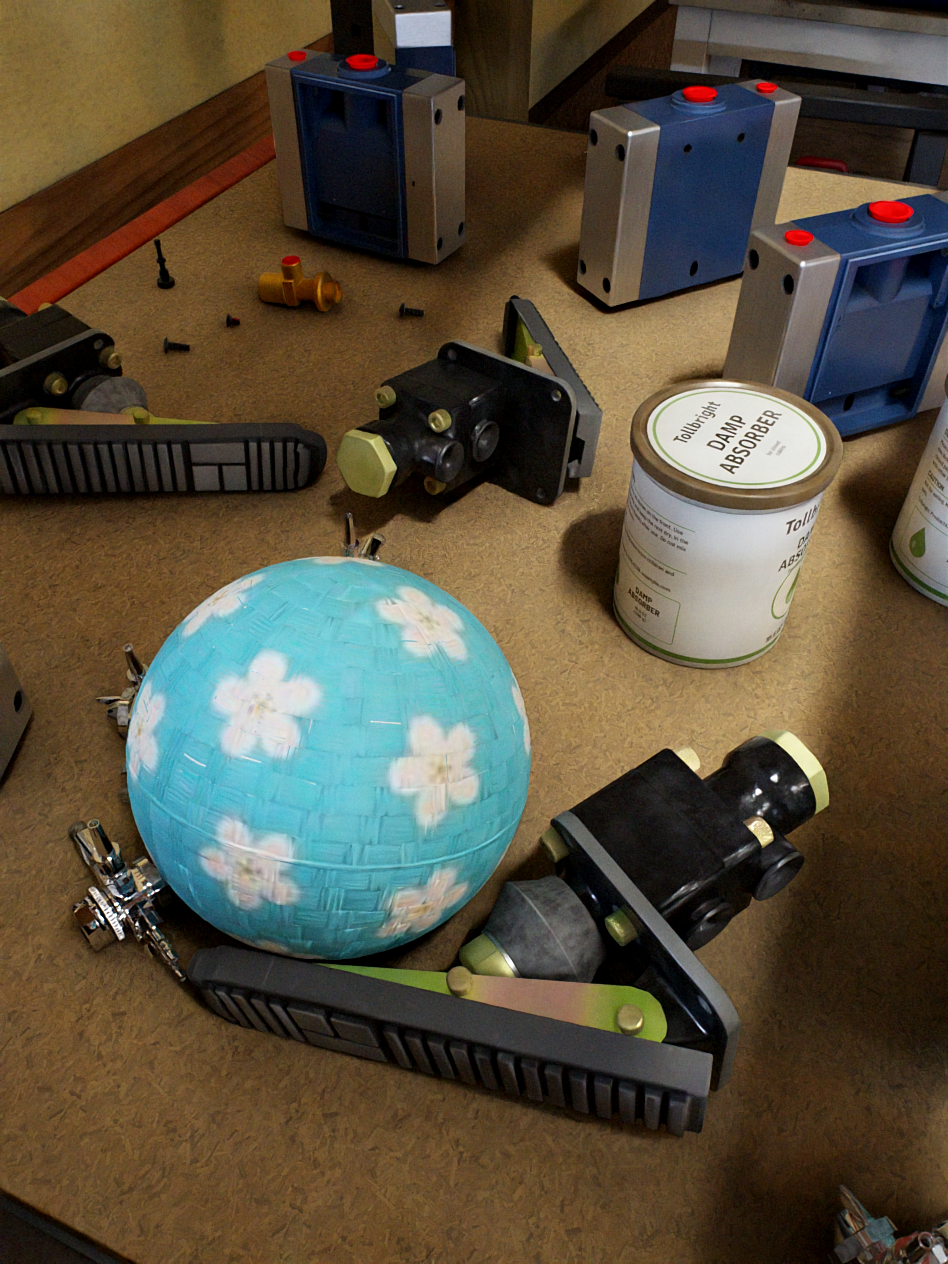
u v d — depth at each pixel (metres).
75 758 0.575
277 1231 0.408
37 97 1.338
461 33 2.347
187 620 0.432
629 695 0.610
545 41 2.882
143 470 0.715
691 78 2.084
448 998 0.414
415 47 1.006
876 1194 0.418
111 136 1.477
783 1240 0.406
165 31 1.515
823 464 0.550
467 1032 0.405
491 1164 0.426
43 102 1.349
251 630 0.399
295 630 0.395
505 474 0.744
